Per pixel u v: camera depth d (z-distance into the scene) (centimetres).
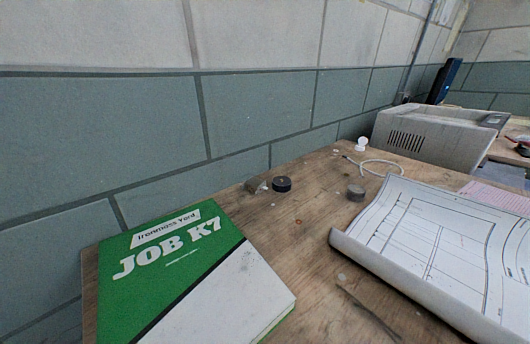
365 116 111.2
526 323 30.4
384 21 88.0
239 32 46.8
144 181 44.9
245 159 62.7
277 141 69.9
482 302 32.8
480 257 40.0
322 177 66.7
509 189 61.9
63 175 35.6
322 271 36.9
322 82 74.6
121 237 40.4
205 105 47.8
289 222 48.0
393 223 46.7
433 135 77.9
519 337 23.1
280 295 30.6
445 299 26.8
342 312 31.0
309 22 59.9
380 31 88.7
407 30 106.0
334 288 34.2
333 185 62.5
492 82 171.3
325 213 50.9
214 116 50.4
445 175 68.8
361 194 53.8
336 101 85.8
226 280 32.6
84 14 30.8
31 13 28.0
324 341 28.0
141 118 40.0
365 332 29.0
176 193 51.0
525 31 153.9
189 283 32.1
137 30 35.1
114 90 35.8
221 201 54.9
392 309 31.7
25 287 38.4
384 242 42.1
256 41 50.5
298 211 51.6
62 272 41.2
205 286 31.7
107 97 35.6
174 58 40.1
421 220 49.0
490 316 31.4
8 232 34.2
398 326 29.8
